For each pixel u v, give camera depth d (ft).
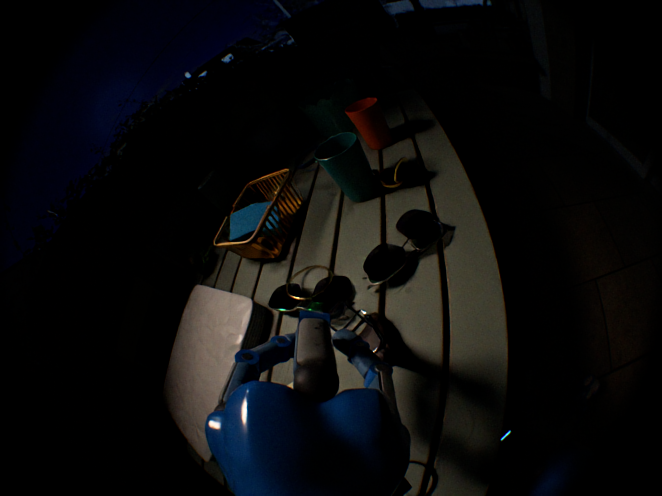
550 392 1.211
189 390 0.972
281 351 0.502
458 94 5.558
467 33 7.020
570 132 2.389
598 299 1.213
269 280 1.289
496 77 5.204
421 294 0.819
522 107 3.732
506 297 2.374
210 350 1.061
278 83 11.736
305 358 0.282
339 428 0.193
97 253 2.916
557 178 2.437
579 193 1.982
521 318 2.082
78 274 2.467
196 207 6.743
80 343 1.991
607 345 0.807
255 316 1.084
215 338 1.090
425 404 0.577
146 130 4.297
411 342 0.738
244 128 1.733
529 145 3.144
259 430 0.167
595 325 1.111
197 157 6.576
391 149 1.399
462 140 4.321
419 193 1.083
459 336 0.654
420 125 1.409
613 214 1.267
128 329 2.077
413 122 1.472
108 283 3.417
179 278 5.706
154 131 4.850
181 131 5.435
